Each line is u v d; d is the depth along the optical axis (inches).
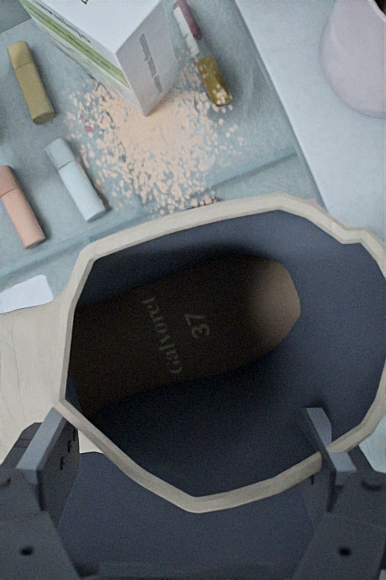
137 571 3.18
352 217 11.88
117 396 11.40
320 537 3.13
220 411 7.72
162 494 4.92
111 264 5.66
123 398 11.26
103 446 5.14
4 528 3.17
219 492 4.93
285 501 12.19
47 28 10.54
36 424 5.47
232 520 12.32
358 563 2.86
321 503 4.55
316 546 3.04
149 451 6.59
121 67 9.05
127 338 11.04
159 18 8.77
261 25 11.82
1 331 9.37
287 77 11.84
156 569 3.20
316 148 11.87
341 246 5.63
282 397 7.01
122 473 12.47
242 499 4.69
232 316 10.39
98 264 5.34
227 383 9.41
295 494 12.16
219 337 10.42
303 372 7.48
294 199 4.63
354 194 11.85
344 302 7.01
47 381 8.54
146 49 9.31
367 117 11.74
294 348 9.10
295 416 5.99
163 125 12.09
